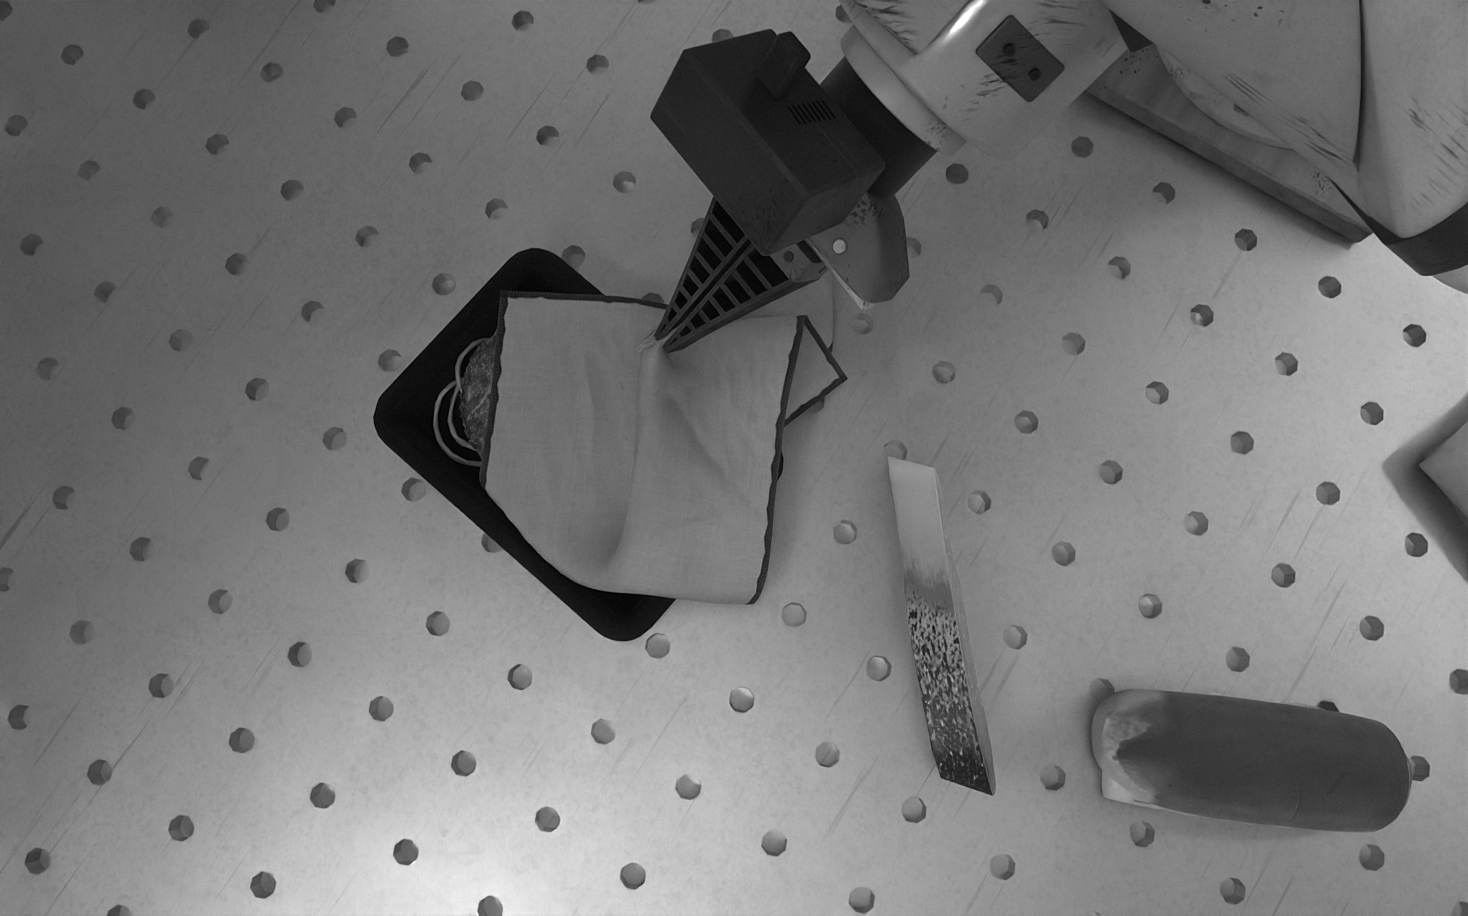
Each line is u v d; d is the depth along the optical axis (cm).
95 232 59.2
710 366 52.2
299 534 56.4
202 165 59.8
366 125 60.2
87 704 55.1
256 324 58.3
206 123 60.3
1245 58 28.4
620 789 54.2
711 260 47.9
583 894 53.4
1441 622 55.4
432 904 53.4
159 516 56.6
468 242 59.0
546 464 54.1
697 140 37.1
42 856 55.0
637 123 60.1
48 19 61.3
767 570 52.5
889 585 55.8
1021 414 58.2
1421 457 56.8
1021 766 54.3
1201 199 59.2
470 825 54.0
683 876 53.5
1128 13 29.6
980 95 38.2
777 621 55.6
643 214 59.2
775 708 54.8
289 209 59.4
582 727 54.7
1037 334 58.0
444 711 54.9
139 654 55.5
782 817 54.0
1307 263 58.6
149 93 61.1
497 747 54.6
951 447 57.0
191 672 55.3
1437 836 53.6
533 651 55.4
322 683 55.2
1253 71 28.7
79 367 58.0
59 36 61.2
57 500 57.2
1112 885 53.3
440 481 53.9
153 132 60.2
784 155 35.5
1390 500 56.4
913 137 41.7
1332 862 53.5
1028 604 55.6
